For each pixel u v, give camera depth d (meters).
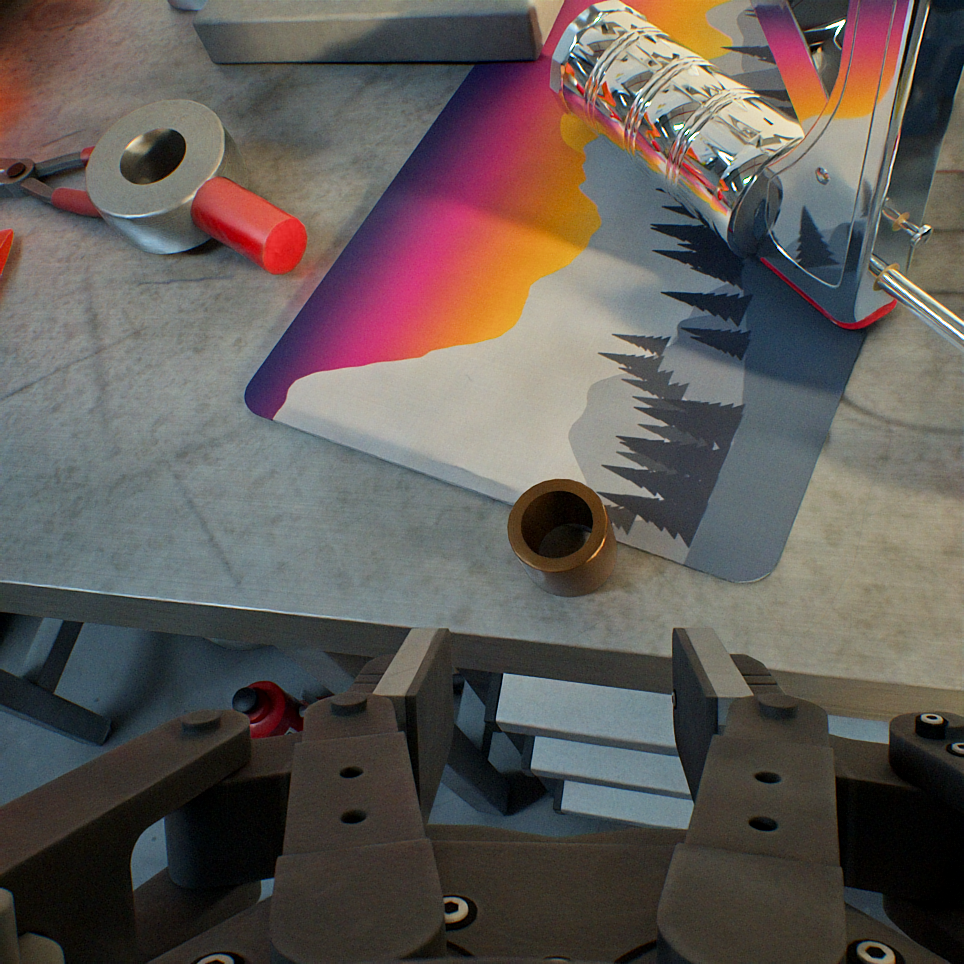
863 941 0.066
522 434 0.345
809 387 0.326
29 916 0.081
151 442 0.391
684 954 0.053
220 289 0.434
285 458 0.369
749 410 0.327
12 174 0.509
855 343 0.332
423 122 0.466
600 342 0.360
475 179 0.429
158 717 1.282
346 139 0.473
